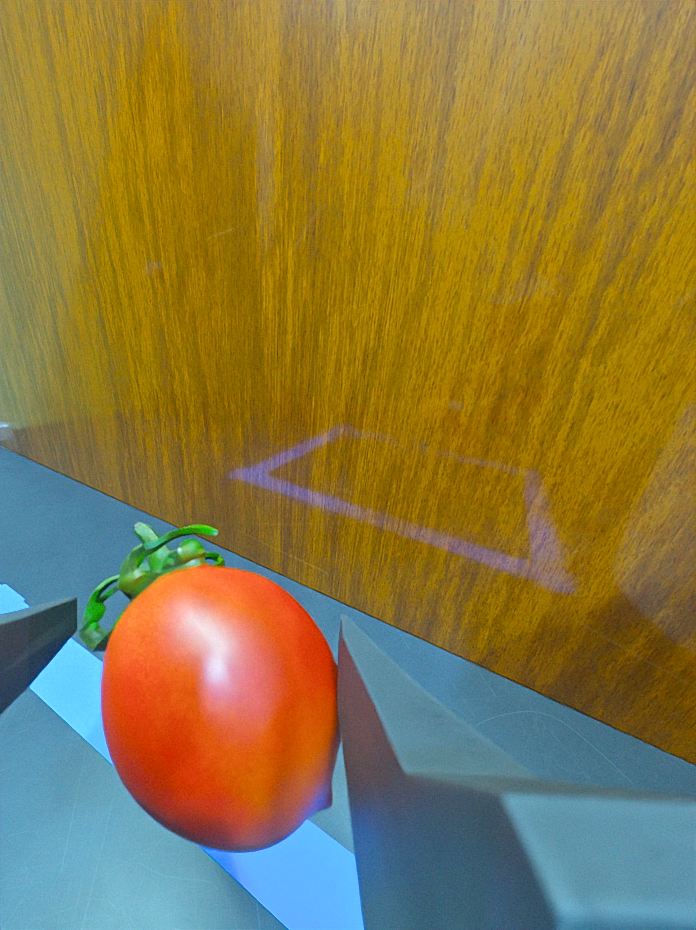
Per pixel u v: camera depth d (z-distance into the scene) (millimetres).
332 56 180
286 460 292
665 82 134
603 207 154
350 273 214
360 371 234
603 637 221
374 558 285
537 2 142
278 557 341
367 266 208
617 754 223
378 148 185
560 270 168
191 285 274
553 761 216
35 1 249
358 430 250
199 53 210
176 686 68
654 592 199
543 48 146
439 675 262
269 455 299
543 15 143
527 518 217
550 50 145
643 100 138
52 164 297
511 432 204
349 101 184
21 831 165
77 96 261
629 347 166
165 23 213
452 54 159
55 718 210
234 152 221
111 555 349
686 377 161
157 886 154
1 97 297
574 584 218
